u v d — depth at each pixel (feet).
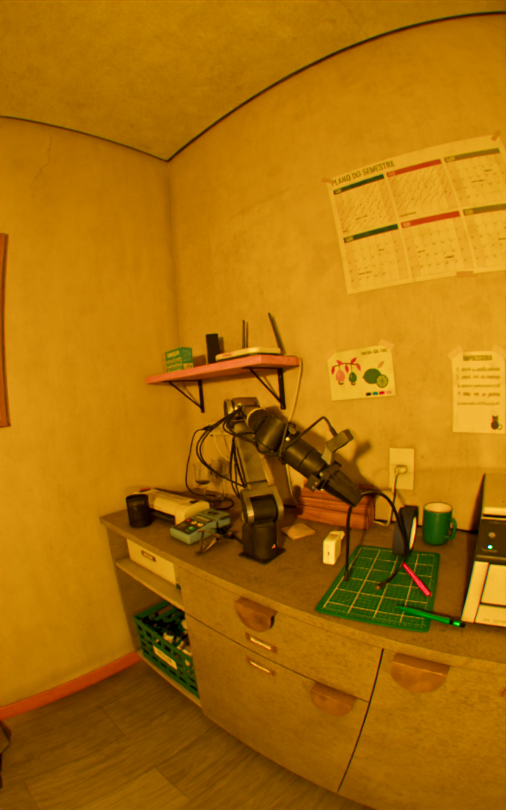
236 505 4.003
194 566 2.543
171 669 3.473
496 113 1.280
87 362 3.864
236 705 2.439
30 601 3.239
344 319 3.008
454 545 2.154
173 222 4.658
